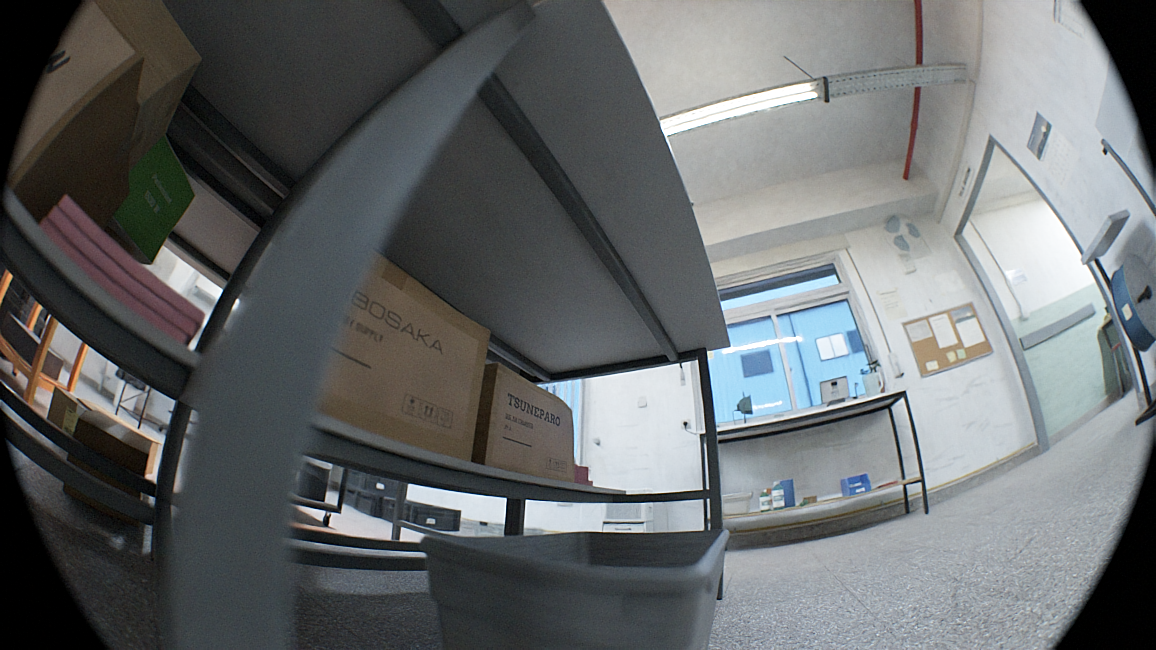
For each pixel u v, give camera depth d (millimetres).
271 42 357
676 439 2606
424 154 166
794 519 1861
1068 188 528
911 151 2016
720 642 489
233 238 817
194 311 259
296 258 96
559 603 250
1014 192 1682
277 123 515
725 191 3173
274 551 61
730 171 2962
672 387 2857
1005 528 376
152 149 340
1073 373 834
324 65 433
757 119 2458
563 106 556
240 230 788
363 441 418
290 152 587
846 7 1422
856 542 1155
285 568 61
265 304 83
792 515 1884
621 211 770
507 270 968
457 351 661
